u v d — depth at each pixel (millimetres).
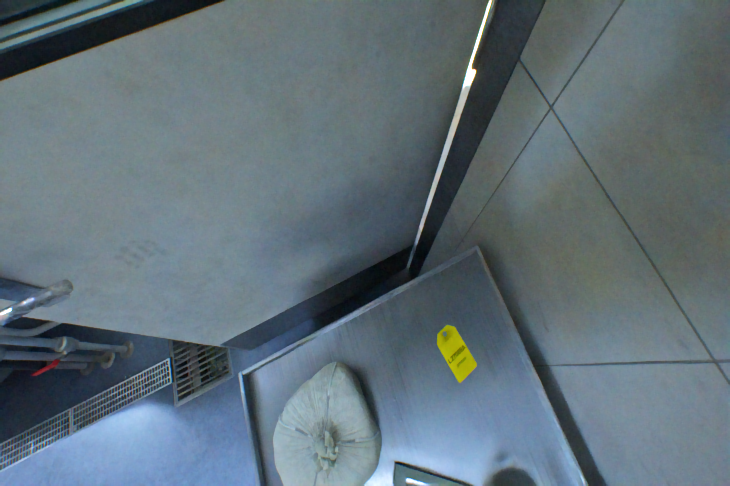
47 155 306
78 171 334
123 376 1341
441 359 534
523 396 512
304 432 418
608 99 299
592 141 329
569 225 395
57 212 363
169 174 393
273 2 289
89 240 420
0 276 400
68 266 441
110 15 242
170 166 384
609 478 464
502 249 574
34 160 304
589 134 330
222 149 399
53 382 1340
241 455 1233
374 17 348
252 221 562
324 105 418
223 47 300
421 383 522
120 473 1222
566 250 414
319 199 607
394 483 469
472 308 561
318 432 411
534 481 473
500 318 555
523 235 498
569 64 329
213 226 521
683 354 300
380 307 566
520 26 375
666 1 234
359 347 544
